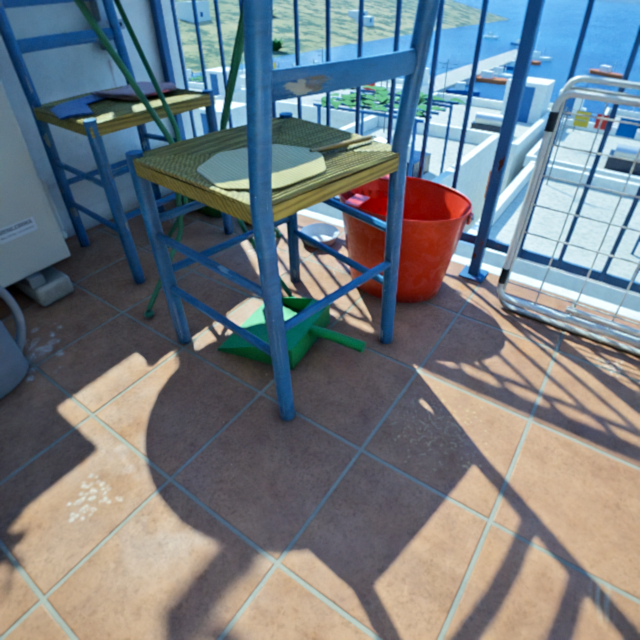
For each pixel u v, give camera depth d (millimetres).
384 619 580
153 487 742
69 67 1278
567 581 611
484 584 613
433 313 1120
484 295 1180
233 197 605
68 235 1477
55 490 735
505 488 734
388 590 610
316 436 825
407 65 630
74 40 1178
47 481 748
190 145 804
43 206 1085
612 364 964
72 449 802
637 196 865
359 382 933
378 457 787
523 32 867
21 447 803
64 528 681
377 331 1066
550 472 754
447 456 786
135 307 1155
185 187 678
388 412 869
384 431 832
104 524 688
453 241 1033
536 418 849
